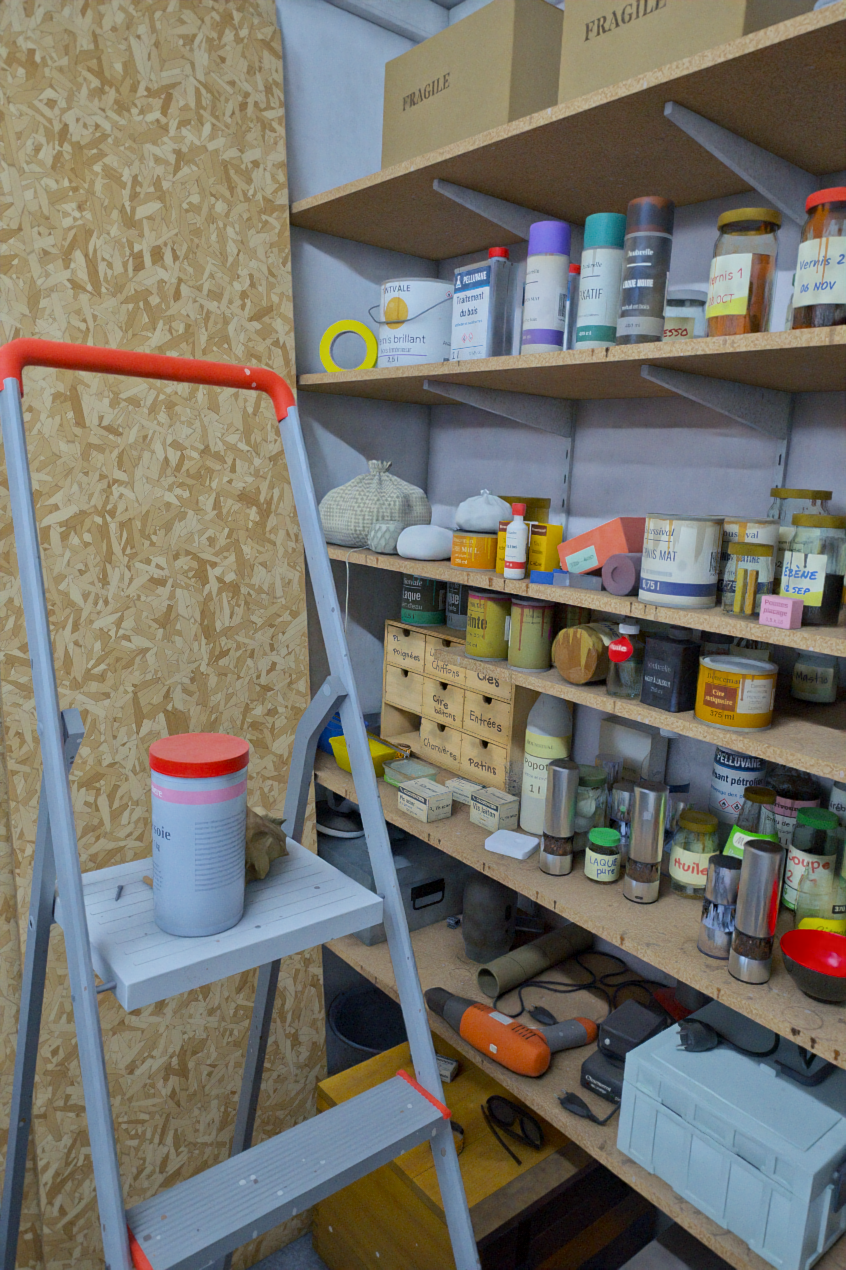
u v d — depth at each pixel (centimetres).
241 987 173.4
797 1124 115.1
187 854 93.2
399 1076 109.5
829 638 98.2
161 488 158.9
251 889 106.8
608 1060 143.6
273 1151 96.3
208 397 163.9
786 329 123.7
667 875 143.6
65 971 151.4
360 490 173.0
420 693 195.4
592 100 117.1
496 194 155.9
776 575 129.4
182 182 159.0
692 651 119.3
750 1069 125.6
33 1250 151.6
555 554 140.0
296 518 177.1
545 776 155.4
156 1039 162.5
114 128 150.8
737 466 154.2
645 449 168.6
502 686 175.3
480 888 176.7
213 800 92.8
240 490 168.9
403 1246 156.6
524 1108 171.8
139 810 158.7
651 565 116.8
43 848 98.7
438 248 195.7
